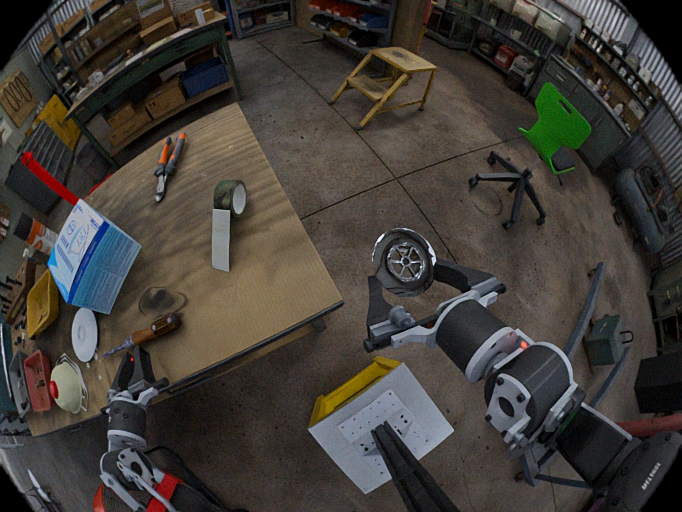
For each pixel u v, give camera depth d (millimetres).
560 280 1279
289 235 387
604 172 1830
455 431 1000
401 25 1298
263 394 1061
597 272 1153
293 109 1696
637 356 1013
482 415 1021
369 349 195
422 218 1384
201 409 1012
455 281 269
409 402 648
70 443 718
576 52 1026
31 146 759
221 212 344
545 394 99
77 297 246
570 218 1466
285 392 1070
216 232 353
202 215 398
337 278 1257
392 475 342
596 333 1016
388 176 1477
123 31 697
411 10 1095
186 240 382
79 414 249
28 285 300
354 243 1321
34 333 253
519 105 2004
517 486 818
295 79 1872
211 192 414
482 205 1437
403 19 1230
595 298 1042
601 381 1003
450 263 277
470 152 1614
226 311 346
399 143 1583
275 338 344
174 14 936
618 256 1382
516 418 108
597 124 1283
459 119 1741
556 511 611
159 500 112
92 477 653
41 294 319
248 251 377
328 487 902
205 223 393
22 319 289
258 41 2332
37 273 345
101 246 279
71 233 258
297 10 2253
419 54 2222
